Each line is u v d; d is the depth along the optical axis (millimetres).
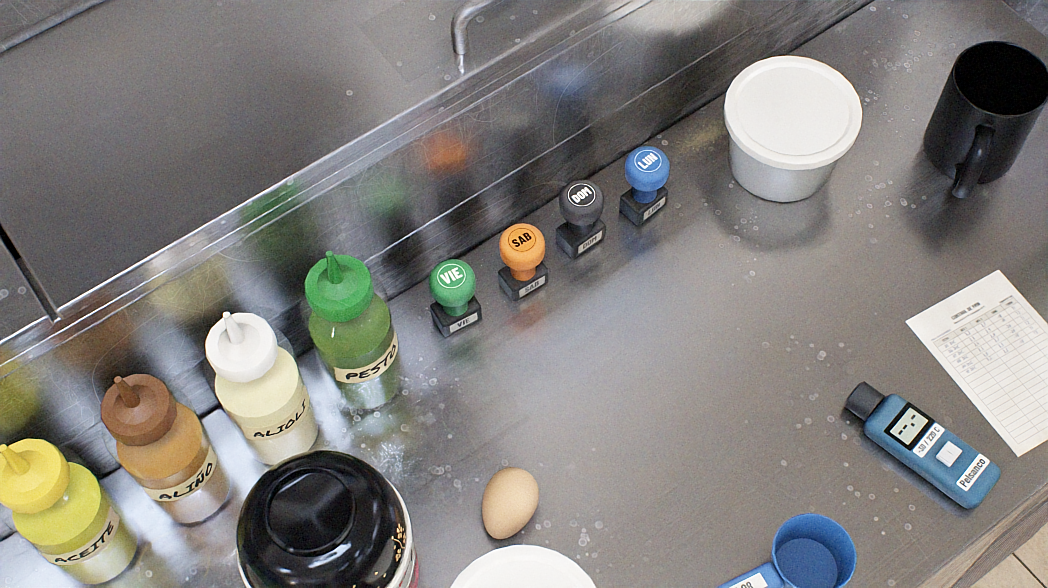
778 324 1082
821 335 1076
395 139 934
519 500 969
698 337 1078
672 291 1100
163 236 861
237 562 990
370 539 848
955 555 982
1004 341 1068
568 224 1104
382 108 910
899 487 1009
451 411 1049
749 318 1085
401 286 1100
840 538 958
